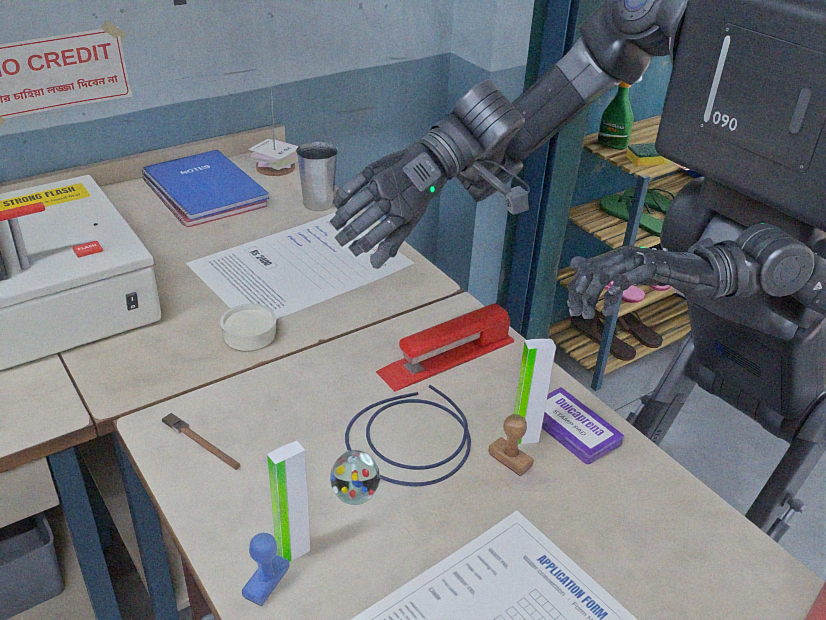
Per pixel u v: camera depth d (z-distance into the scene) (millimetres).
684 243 1206
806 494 2149
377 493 939
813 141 957
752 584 862
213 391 1066
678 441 2287
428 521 910
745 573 873
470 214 1947
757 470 2210
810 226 1059
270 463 778
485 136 970
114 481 1532
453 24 1784
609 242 2208
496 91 984
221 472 954
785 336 1197
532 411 984
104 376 1080
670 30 1064
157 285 1253
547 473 976
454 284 1292
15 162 1409
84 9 1348
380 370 1113
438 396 1078
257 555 789
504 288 2143
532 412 985
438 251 2116
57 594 1326
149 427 1008
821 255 1070
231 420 1024
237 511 909
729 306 1233
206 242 1359
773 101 979
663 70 2292
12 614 1291
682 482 974
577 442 997
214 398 1055
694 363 1512
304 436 1007
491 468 979
